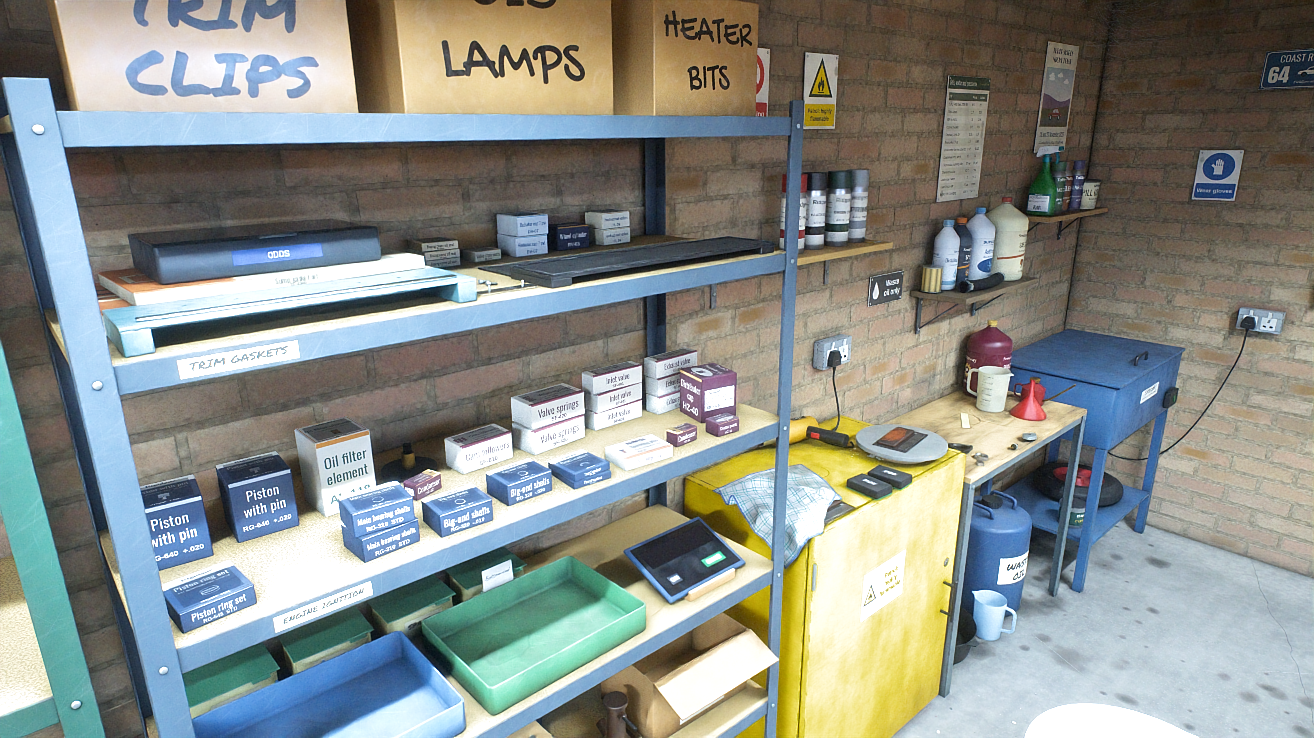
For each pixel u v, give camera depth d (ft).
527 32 3.680
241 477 3.818
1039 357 10.538
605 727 5.576
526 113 3.768
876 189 8.051
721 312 6.870
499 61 3.617
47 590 2.705
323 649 4.565
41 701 2.776
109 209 3.769
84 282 2.588
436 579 5.272
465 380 5.289
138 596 2.902
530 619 5.139
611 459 4.722
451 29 3.433
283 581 3.510
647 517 6.521
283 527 3.964
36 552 2.660
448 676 4.631
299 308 3.577
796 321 7.624
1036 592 10.274
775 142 6.860
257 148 4.146
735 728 5.831
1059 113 10.490
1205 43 10.231
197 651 3.098
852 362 8.449
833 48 7.110
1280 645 9.165
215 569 3.432
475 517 3.967
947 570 7.693
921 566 7.277
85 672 2.839
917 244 8.829
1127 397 9.648
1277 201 9.995
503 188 5.168
